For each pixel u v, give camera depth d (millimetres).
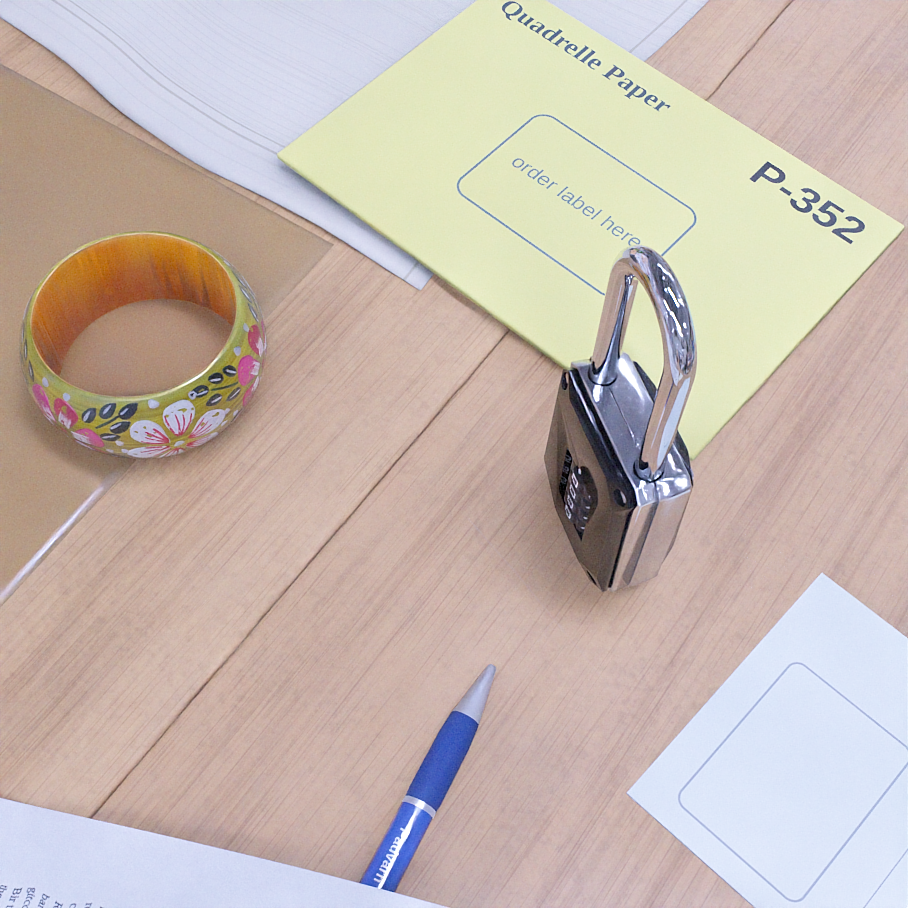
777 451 434
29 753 376
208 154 495
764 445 435
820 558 414
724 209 482
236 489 422
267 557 410
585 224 476
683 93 511
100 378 443
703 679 392
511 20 526
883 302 467
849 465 432
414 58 513
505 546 414
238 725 382
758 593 407
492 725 384
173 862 349
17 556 408
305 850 364
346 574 408
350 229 477
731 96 519
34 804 369
